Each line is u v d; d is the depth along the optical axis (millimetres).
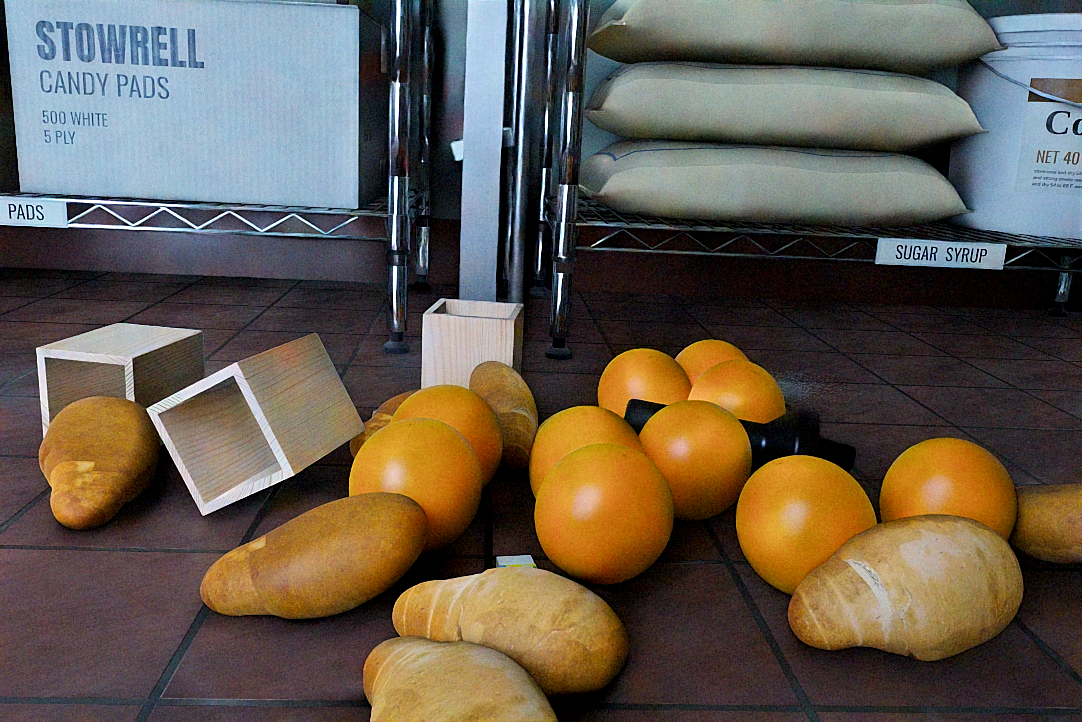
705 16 1052
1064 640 514
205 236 1493
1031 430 903
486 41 1015
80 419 623
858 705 444
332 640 475
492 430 636
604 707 432
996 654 496
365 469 548
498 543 596
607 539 508
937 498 554
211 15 1000
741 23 1058
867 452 812
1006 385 1073
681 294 1563
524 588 441
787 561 515
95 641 463
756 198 1111
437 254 1522
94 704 414
